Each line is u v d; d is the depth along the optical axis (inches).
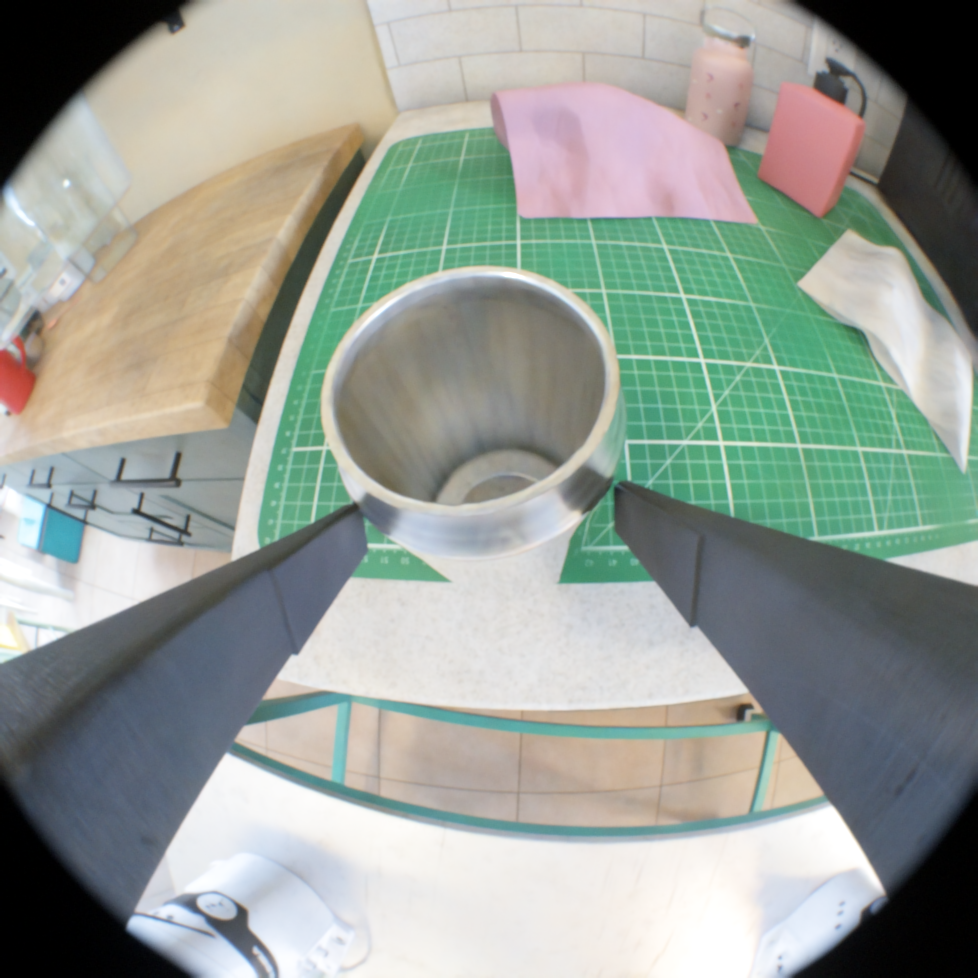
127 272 14.10
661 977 6.45
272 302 12.23
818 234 9.44
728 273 8.85
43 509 41.30
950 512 5.92
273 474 8.15
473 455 7.35
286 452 8.29
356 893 9.72
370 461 4.56
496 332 4.49
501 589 4.97
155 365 10.38
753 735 33.34
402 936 8.80
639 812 32.31
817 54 6.07
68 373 12.01
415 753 37.16
